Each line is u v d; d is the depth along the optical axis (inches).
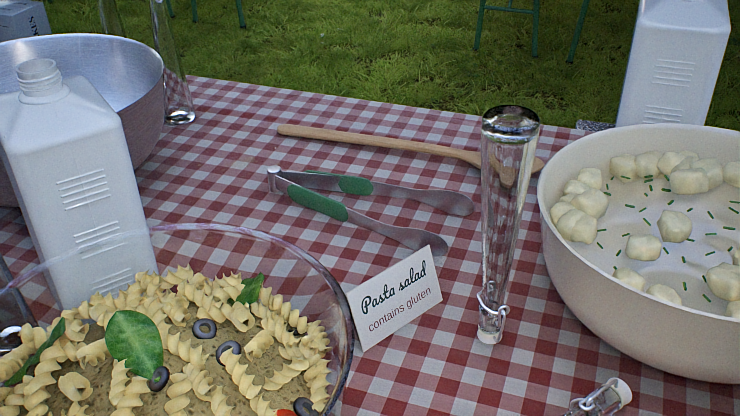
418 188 28.31
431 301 22.64
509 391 19.88
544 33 116.33
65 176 18.34
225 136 32.08
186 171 29.71
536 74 105.70
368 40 115.66
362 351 21.22
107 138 18.49
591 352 21.01
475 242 25.41
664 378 20.16
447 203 26.61
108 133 18.44
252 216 27.00
